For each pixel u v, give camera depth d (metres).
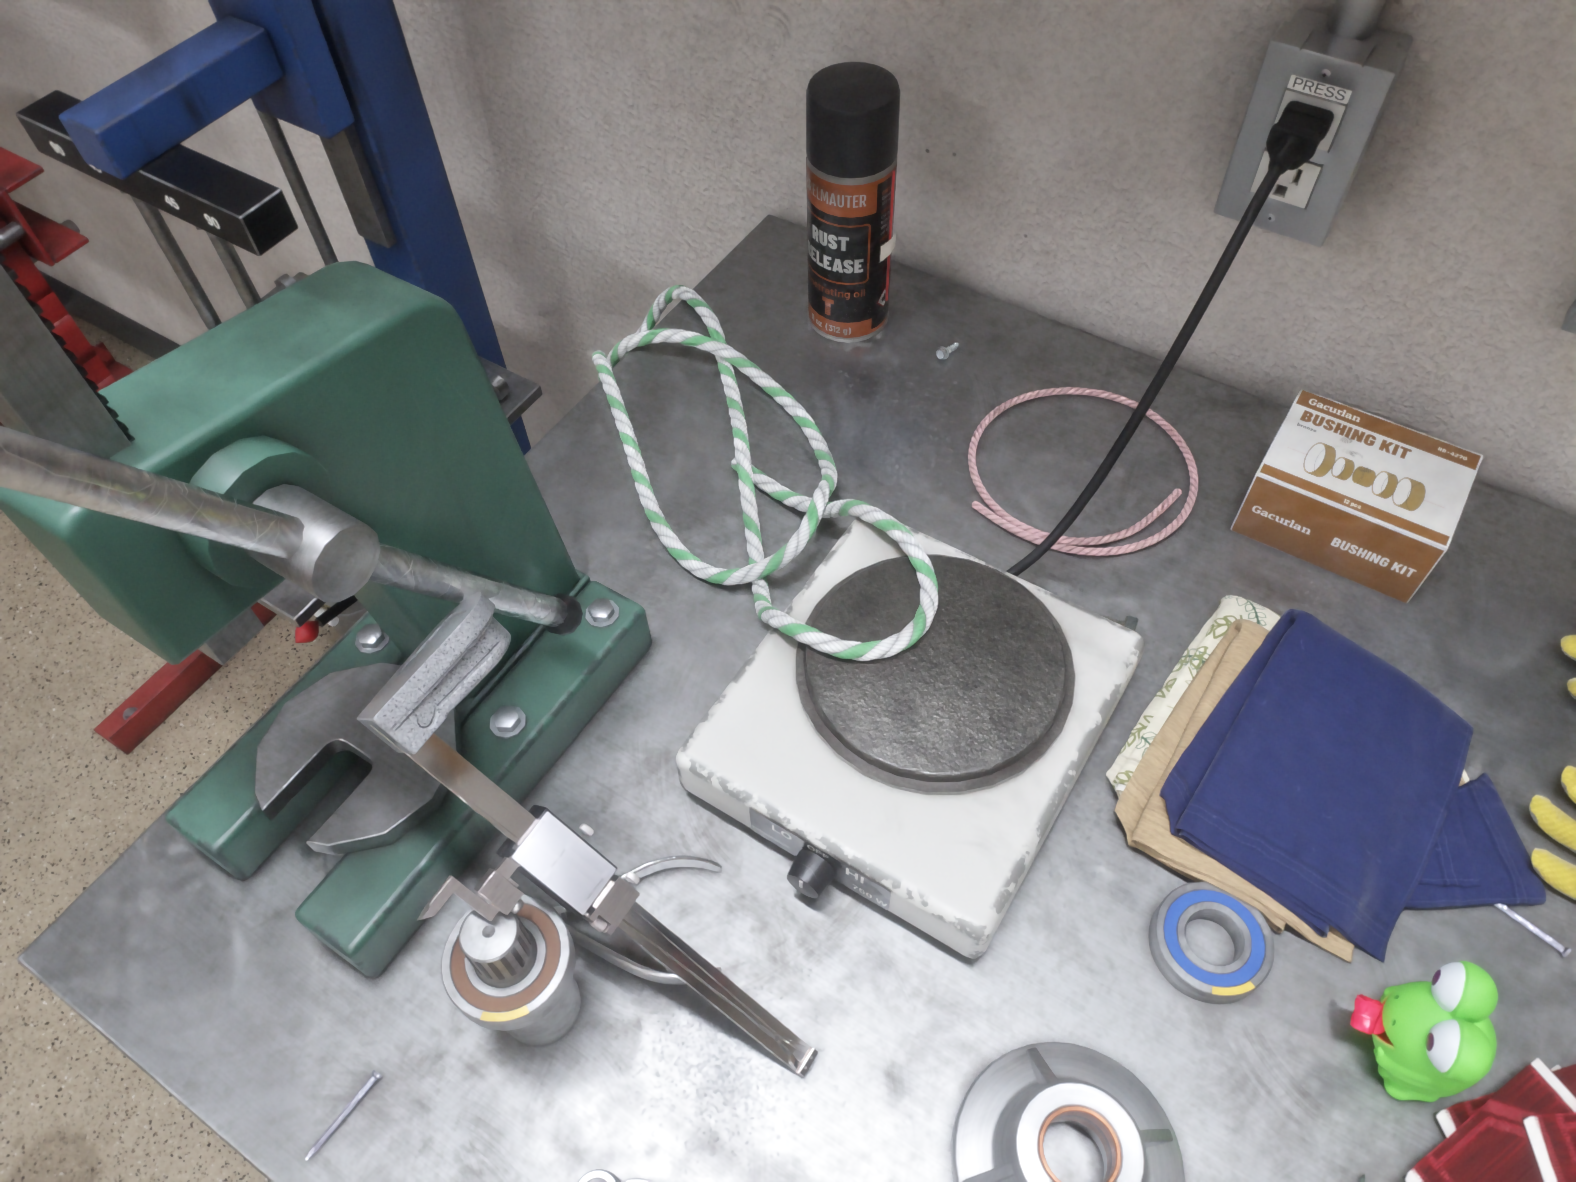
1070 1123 0.572
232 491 0.429
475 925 0.519
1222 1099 0.576
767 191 1.005
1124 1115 0.537
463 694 0.500
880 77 0.767
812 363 0.896
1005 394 0.869
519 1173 0.567
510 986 0.536
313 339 0.471
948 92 0.833
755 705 0.661
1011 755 0.624
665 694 0.725
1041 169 0.835
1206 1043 0.592
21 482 0.324
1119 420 0.850
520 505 0.628
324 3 0.890
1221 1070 0.584
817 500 0.761
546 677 0.682
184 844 0.675
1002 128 0.829
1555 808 0.645
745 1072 0.591
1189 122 0.748
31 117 0.882
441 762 0.508
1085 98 0.777
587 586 0.721
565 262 1.251
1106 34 0.737
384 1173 0.569
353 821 0.617
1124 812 0.652
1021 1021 0.602
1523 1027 0.592
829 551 0.787
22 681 1.816
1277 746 0.655
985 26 0.780
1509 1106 0.558
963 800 0.622
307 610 0.973
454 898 0.651
